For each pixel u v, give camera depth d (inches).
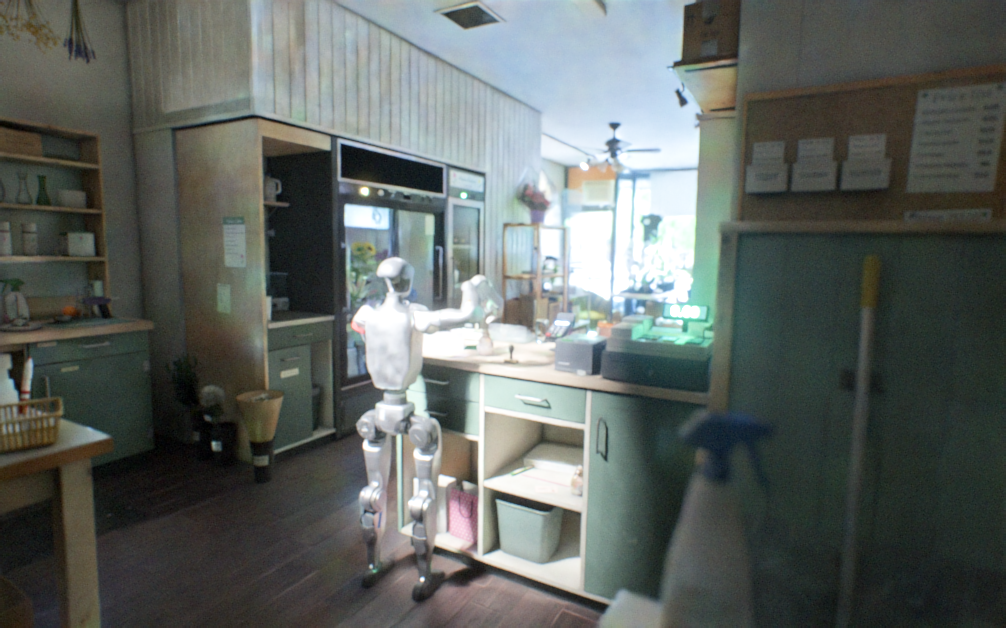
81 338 112.51
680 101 190.41
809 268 41.71
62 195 122.94
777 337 43.23
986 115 49.52
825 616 43.15
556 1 131.53
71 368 111.32
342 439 147.45
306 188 142.26
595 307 309.86
